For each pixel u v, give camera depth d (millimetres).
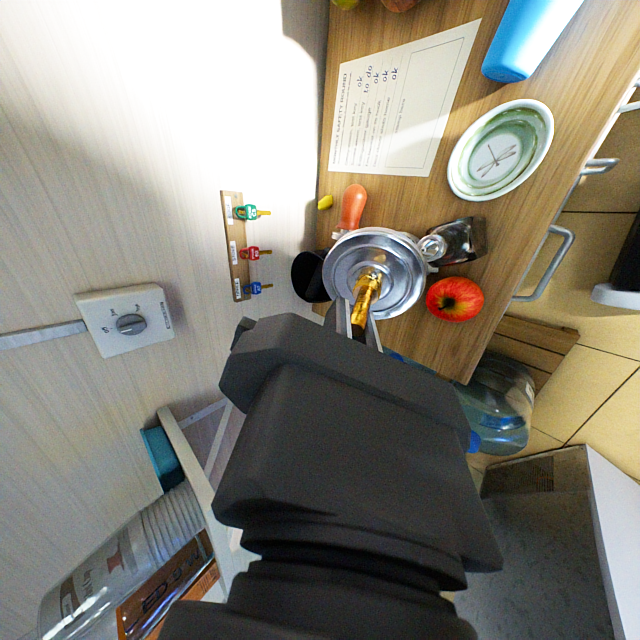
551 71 254
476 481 1381
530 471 1057
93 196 278
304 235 533
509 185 281
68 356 316
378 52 351
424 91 326
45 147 246
